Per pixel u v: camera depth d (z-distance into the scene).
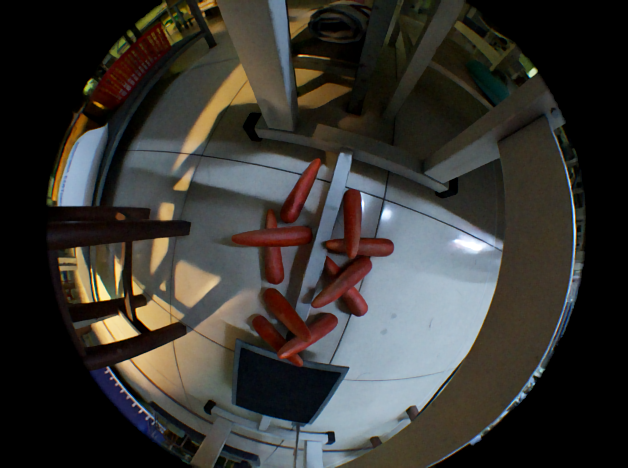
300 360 0.230
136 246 0.350
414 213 0.359
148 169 0.370
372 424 0.299
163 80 0.416
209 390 0.313
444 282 0.346
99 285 0.328
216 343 0.334
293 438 0.240
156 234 0.244
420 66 0.174
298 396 0.239
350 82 0.389
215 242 0.353
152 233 0.232
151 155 0.374
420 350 0.331
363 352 0.334
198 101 0.388
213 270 0.348
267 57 0.127
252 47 0.108
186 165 0.368
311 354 0.334
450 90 0.400
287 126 0.288
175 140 0.376
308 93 0.383
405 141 0.373
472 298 0.341
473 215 0.360
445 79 0.407
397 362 0.329
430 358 0.327
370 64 0.208
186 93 0.394
